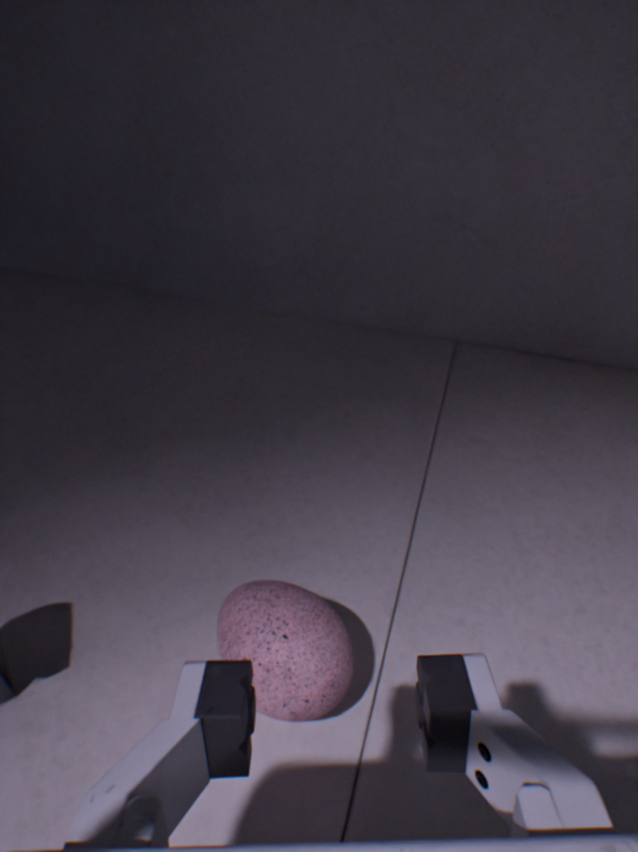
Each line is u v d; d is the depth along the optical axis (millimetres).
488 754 121
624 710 318
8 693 309
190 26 479
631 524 415
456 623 354
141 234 604
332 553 390
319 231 553
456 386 529
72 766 291
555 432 486
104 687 320
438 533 405
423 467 452
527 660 338
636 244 490
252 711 139
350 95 479
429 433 481
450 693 128
